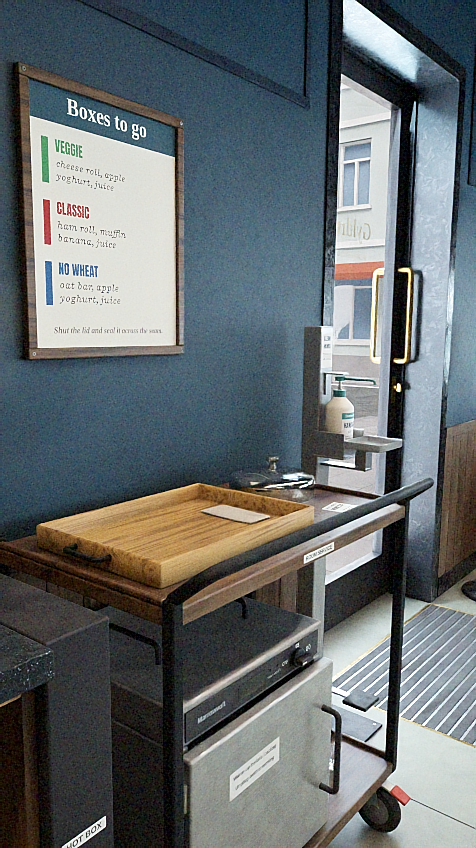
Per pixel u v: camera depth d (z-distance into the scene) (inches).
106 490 60.57
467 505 135.42
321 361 77.42
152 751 45.13
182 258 64.06
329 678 56.37
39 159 51.39
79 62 53.71
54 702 31.80
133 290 60.13
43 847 33.09
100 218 56.47
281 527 52.62
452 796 73.30
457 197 115.08
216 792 45.45
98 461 59.50
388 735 67.50
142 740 45.65
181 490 61.93
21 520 53.91
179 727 40.76
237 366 73.40
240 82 68.99
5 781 33.16
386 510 61.78
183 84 62.80
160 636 53.69
